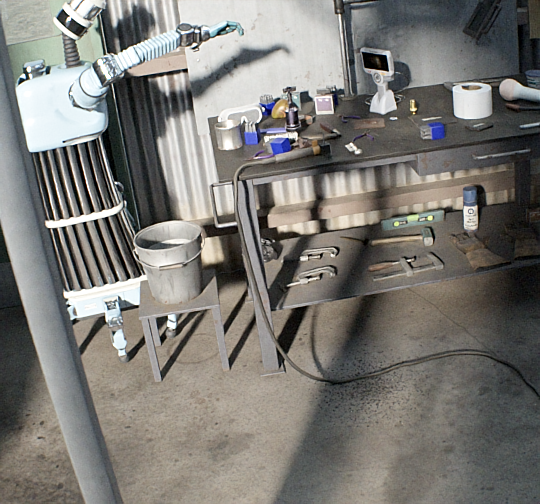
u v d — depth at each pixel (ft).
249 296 12.905
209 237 13.222
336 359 11.198
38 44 11.900
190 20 11.760
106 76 9.442
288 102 10.630
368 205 13.329
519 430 9.335
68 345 4.488
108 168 11.343
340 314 12.242
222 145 10.654
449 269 11.310
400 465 9.107
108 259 11.706
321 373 10.946
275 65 12.184
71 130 10.703
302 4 11.859
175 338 12.189
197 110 12.319
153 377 11.324
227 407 10.513
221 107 12.345
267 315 10.741
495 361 10.652
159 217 13.336
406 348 11.217
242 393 10.753
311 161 9.903
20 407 10.979
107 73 9.439
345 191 13.542
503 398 9.926
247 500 8.901
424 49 12.345
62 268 11.573
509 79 11.091
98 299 11.715
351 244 12.371
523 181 12.680
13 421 10.695
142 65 11.985
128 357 11.676
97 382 11.356
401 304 12.277
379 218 13.816
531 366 10.431
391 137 10.345
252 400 10.588
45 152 10.904
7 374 11.778
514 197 14.006
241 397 10.675
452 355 10.894
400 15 12.089
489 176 13.556
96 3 10.369
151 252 10.569
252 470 9.352
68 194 11.123
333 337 11.703
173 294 10.871
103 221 11.401
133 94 12.476
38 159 10.869
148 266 10.648
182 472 9.450
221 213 13.431
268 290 11.415
